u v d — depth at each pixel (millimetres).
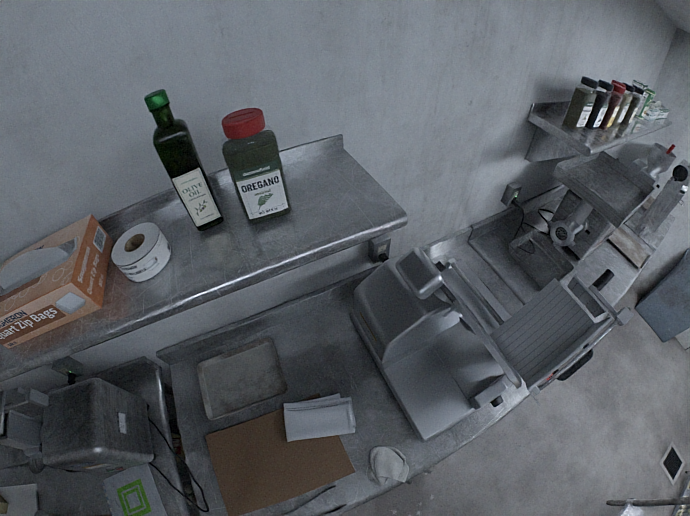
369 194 554
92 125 381
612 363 1592
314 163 640
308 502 657
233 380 946
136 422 719
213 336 968
